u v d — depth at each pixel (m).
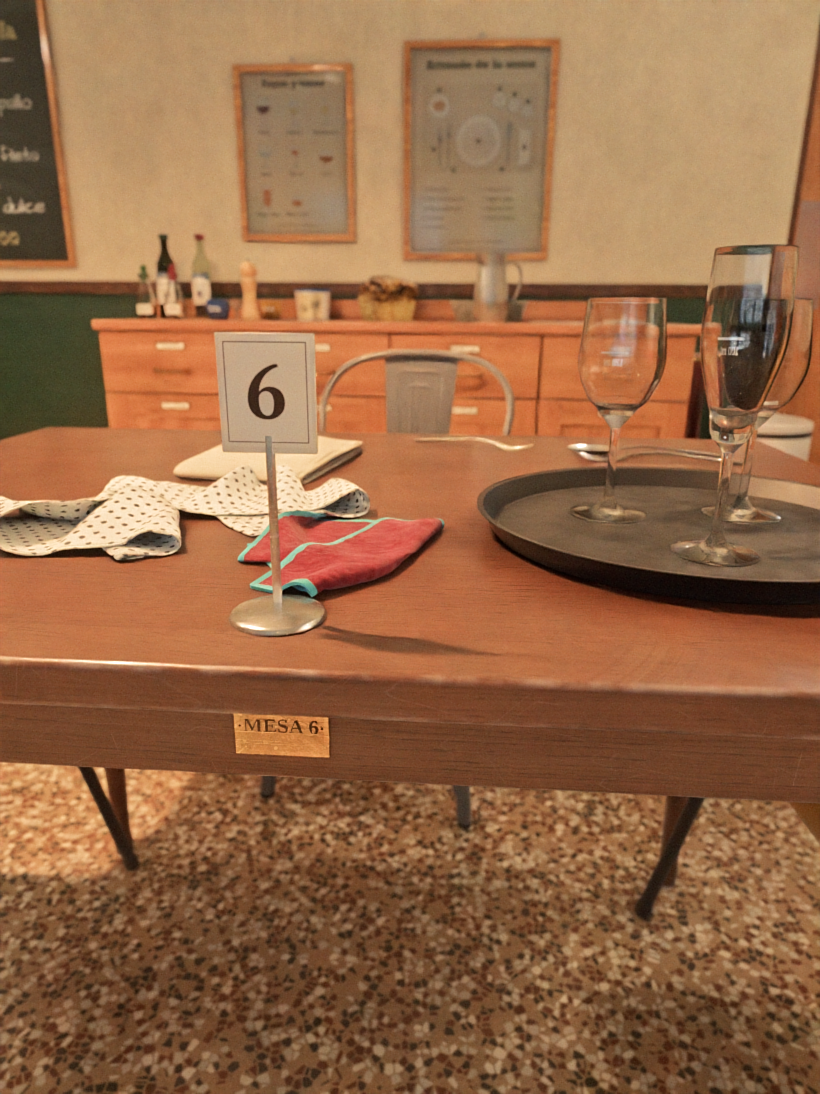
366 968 1.098
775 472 0.875
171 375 2.298
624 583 0.494
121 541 0.559
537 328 2.169
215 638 0.418
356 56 2.432
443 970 1.096
